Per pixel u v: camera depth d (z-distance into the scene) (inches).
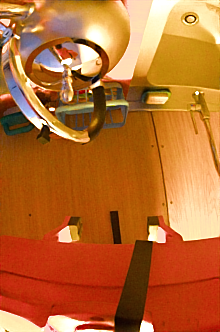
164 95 24.70
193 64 24.60
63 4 6.35
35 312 2.92
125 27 8.70
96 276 4.16
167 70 23.95
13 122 22.85
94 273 4.25
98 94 12.23
